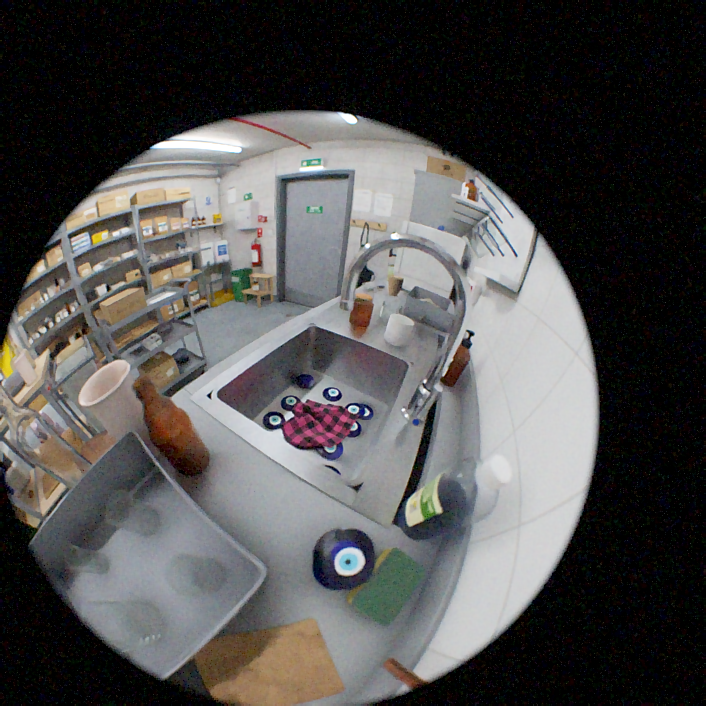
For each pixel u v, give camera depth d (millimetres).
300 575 217
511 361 249
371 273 2062
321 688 97
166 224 1693
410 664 86
